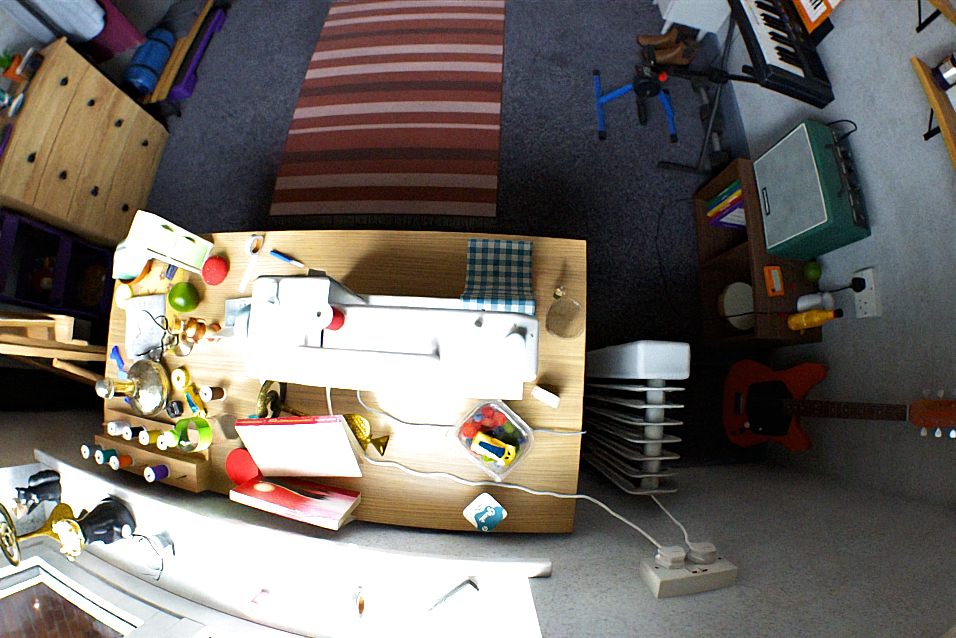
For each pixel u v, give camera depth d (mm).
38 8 635
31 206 867
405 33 1691
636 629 405
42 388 993
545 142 1619
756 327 1087
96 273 1429
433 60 1666
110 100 1145
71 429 915
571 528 731
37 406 1042
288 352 486
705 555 515
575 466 746
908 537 439
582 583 547
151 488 685
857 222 784
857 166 875
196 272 763
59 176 976
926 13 416
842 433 949
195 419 616
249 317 506
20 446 604
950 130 409
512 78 1659
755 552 577
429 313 493
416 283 787
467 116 1624
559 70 1668
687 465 1345
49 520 455
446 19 1703
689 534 715
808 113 1067
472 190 1581
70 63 846
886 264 798
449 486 741
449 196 1577
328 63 1670
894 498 652
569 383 765
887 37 596
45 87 768
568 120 1633
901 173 695
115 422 685
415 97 1638
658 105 1653
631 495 1033
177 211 1586
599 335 1525
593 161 1608
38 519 526
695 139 1631
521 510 736
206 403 756
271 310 489
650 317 1529
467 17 1705
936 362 607
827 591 381
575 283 788
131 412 750
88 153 1108
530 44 1689
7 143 691
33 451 614
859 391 898
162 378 719
